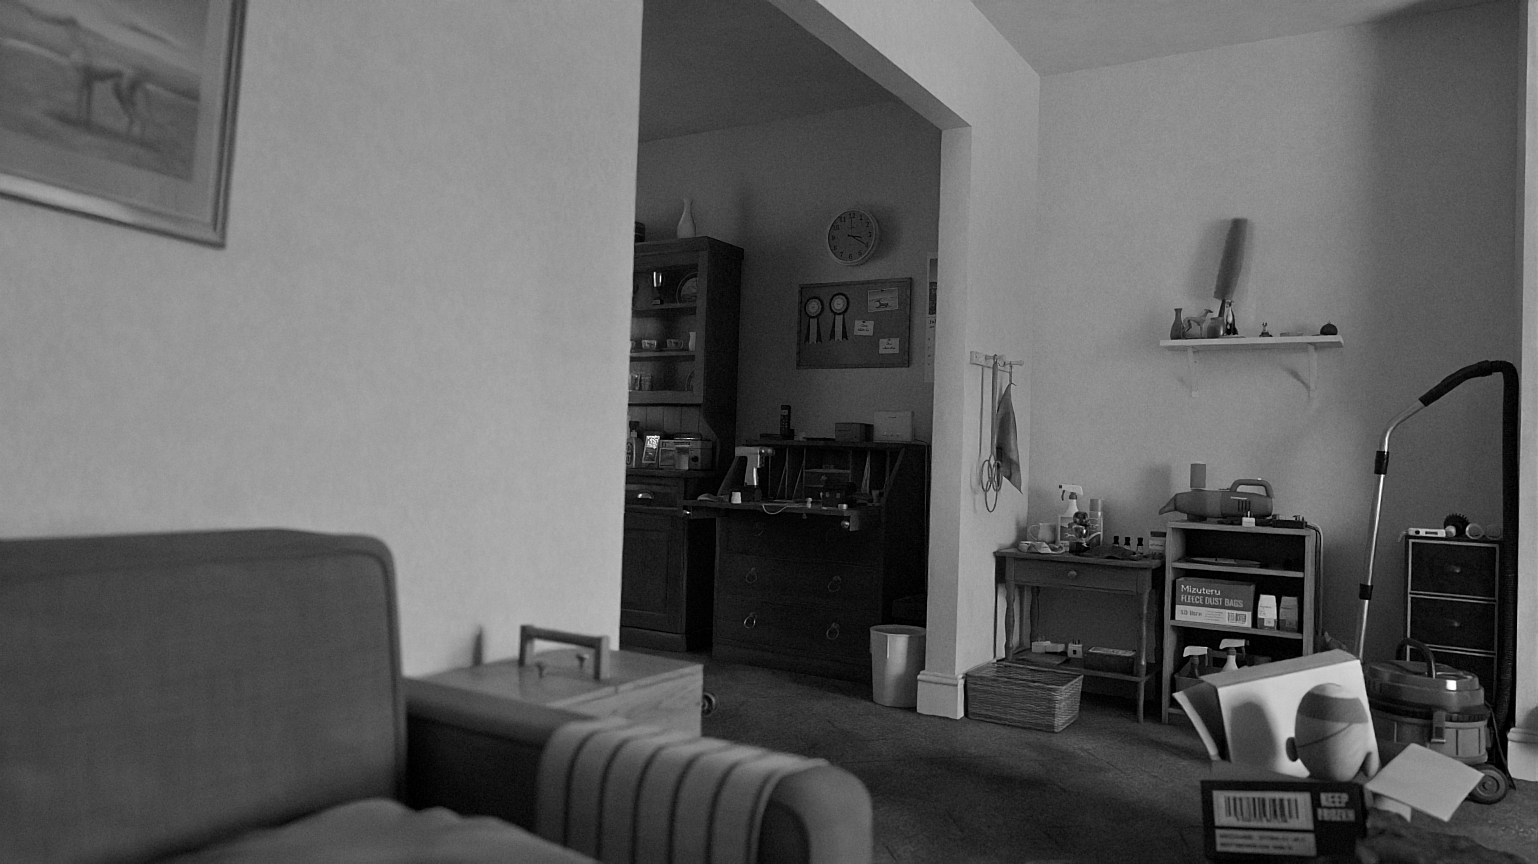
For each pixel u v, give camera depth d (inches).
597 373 83.75
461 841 39.97
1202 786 87.73
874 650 159.96
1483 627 134.58
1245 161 162.73
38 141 48.85
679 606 194.35
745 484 180.60
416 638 68.88
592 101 82.69
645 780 45.23
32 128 48.63
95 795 38.92
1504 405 135.19
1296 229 158.60
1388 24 153.24
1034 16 156.40
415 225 68.25
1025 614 178.23
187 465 55.79
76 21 50.14
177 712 41.75
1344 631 153.22
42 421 49.84
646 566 198.80
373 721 49.65
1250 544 159.02
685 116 208.22
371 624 50.33
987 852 99.64
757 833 42.10
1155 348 168.72
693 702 73.93
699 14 159.80
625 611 201.00
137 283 53.44
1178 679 152.84
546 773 47.95
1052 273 178.04
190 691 42.28
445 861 37.73
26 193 48.43
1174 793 119.91
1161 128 169.55
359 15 64.37
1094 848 101.66
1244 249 161.42
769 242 208.30
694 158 218.87
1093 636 172.13
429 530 69.65
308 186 61.61
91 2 50.69
